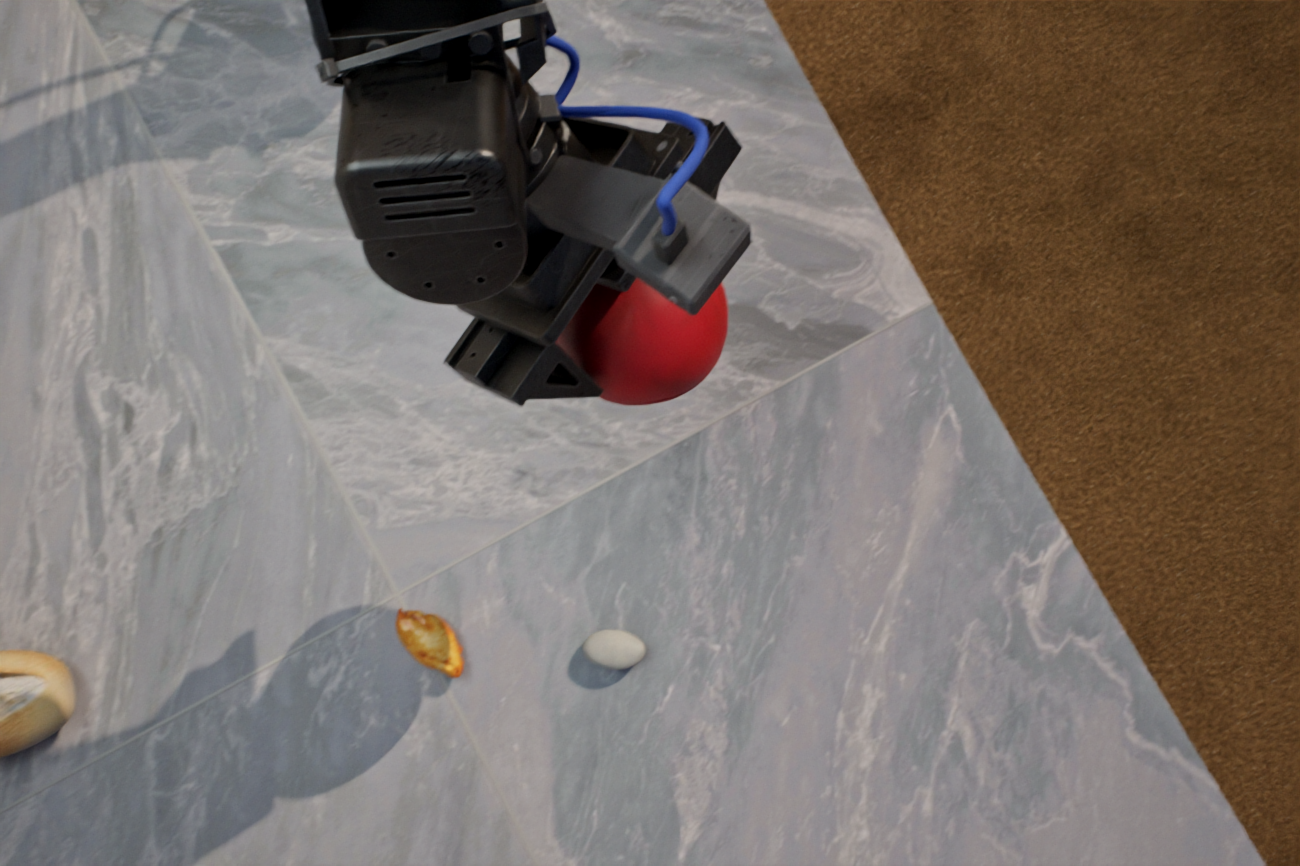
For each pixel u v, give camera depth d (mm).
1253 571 1602
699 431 797
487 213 408
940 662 785
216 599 792
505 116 412
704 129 430
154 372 803
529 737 784
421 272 439
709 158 535
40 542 796
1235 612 1599
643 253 428
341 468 798
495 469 797
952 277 1633
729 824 780
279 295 806
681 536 793
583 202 460
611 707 785
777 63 814
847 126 1648
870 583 789
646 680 786
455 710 786
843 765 781
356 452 798
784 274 804
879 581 789
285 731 786
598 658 772
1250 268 1630
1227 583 1601
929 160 1644
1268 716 1589
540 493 795
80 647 791
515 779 783
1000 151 1644
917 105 1649
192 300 806
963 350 1626
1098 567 1604
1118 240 1634
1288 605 1599
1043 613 787
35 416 802
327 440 799
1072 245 1634
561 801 781
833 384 799
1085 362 1623
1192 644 1596
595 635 778
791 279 804
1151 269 1631
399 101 407
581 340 571
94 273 808
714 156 537
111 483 798
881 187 1642
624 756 783
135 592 793
